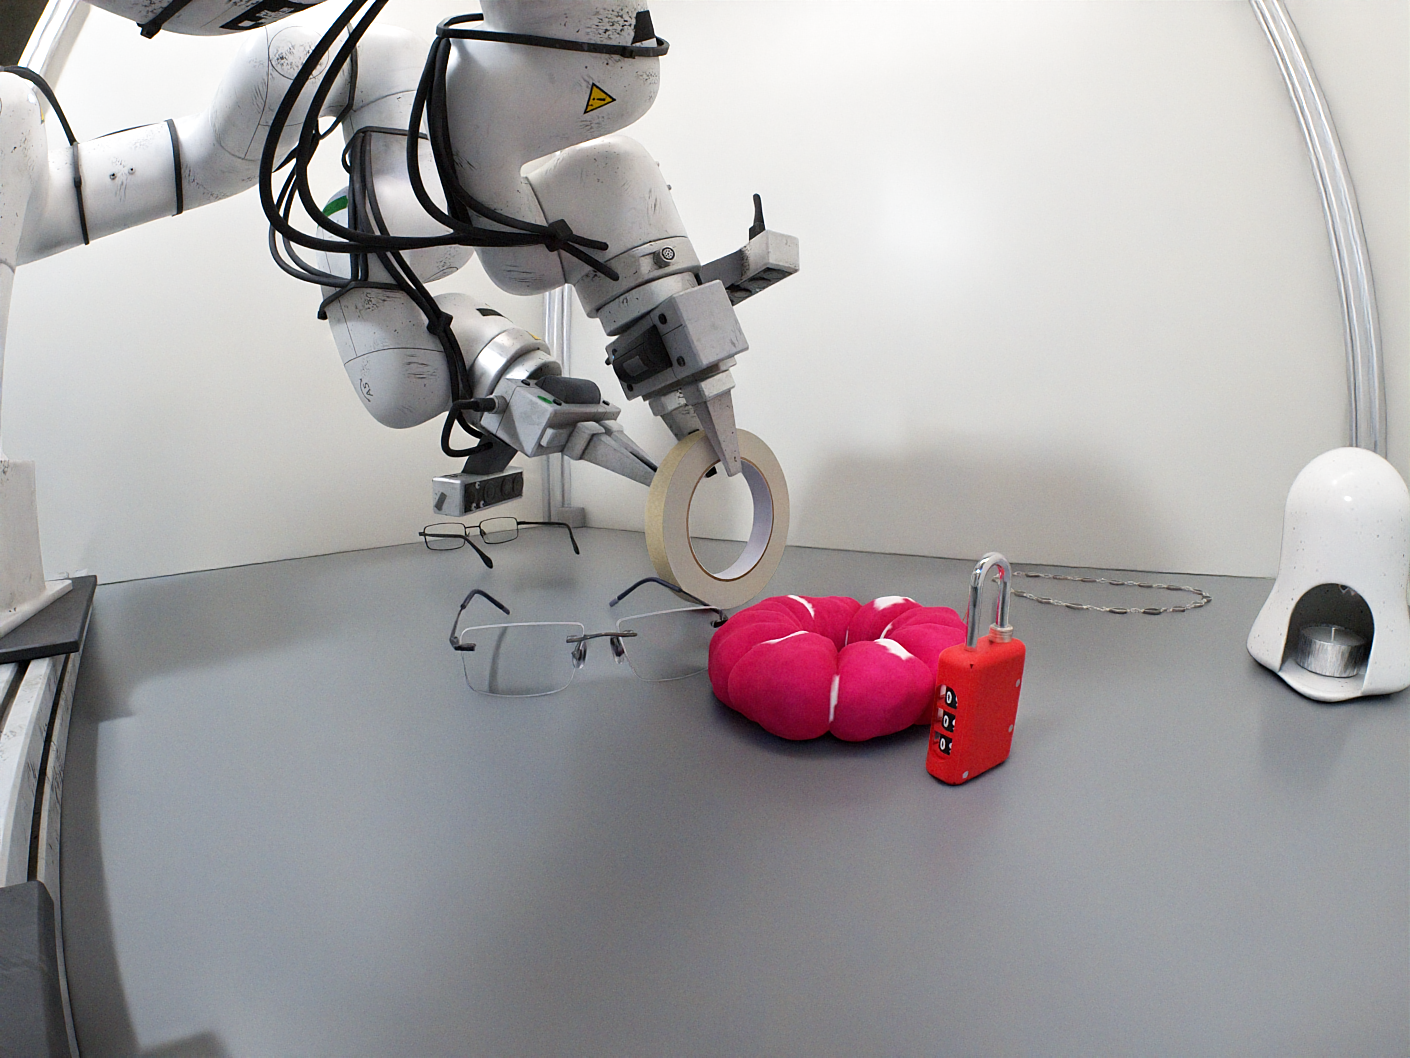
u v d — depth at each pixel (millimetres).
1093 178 411
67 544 298
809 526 613
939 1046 65
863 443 573
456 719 201
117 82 250
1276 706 154
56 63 180
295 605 340
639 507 743
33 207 139
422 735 185
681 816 148
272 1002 60
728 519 669
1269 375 341
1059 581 413
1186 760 140
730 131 624
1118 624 292
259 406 469
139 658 203
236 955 67
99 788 99
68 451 297
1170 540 409
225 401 436
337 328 313
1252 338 347
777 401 623
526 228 266
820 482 603
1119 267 412
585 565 520
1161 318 396
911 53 488
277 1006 59
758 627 217
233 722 167
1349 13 133
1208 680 195
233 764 139
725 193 636
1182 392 393
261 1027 53
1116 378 428
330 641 276
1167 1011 55
